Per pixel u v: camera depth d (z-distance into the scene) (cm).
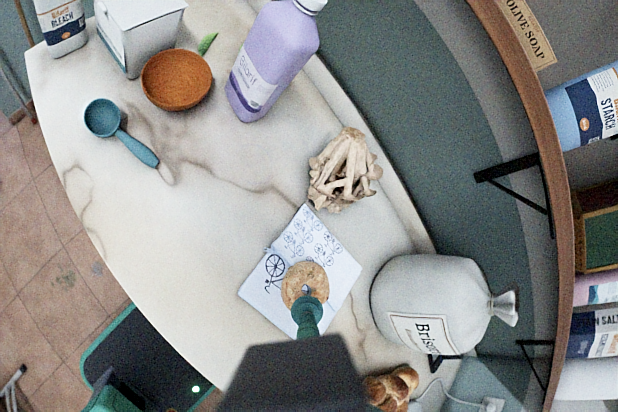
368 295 49.3
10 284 52.2
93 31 26.9
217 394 100.0
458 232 50.5
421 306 37.1
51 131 22.5
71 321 69.9
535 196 32.5
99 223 26.0
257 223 39.5
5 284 50.1
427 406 55.1
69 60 24.2
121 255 27.1
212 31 41.4
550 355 41.8
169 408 67.0
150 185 31.3
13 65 39.9
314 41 26.5
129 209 28.9
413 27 32.4
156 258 29.9
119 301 86.9
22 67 45.7
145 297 27.8
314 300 22.5
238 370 5.0
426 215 54.9
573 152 23.0
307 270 37.4
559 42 16.5
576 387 20.0
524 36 13.6
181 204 33.4
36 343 54.2
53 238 72.6
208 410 94.6
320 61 48.0
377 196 56.7
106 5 18.8
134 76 30.7
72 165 24.5
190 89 36.0
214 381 29.8
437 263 39.7
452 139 40.3
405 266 45.4
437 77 35.4
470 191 43.1
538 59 13.7
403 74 39.5
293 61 27.9
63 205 78.2
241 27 45.6
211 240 34.9
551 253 33.7
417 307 37.7
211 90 39.3
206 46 39.6
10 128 59.1
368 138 52.5
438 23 29.2
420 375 54.9
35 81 20.2
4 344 40.6
